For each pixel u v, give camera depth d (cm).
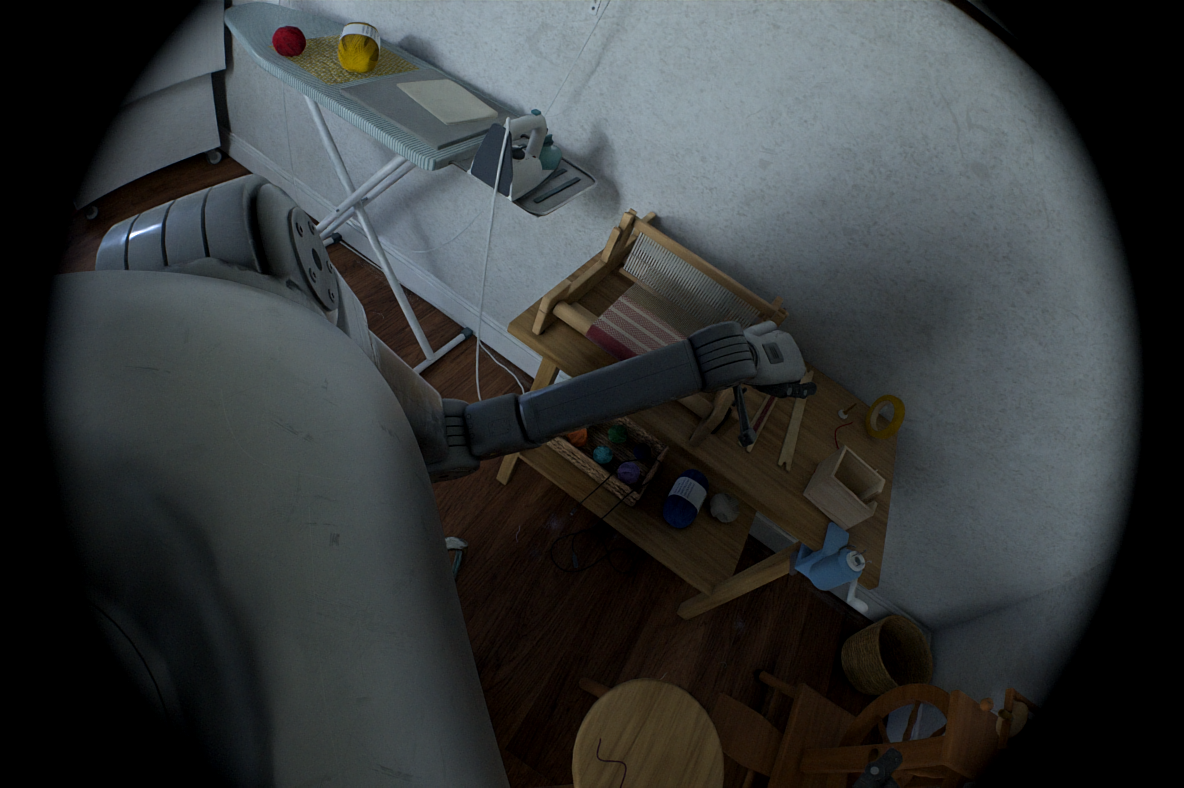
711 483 156.3
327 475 12.3
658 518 142.1
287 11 120.1
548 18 105.9
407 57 121.1
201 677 8.4
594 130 117.8
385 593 11.8
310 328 15.7
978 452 114.3
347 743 8.8
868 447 111.2
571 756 116.4
